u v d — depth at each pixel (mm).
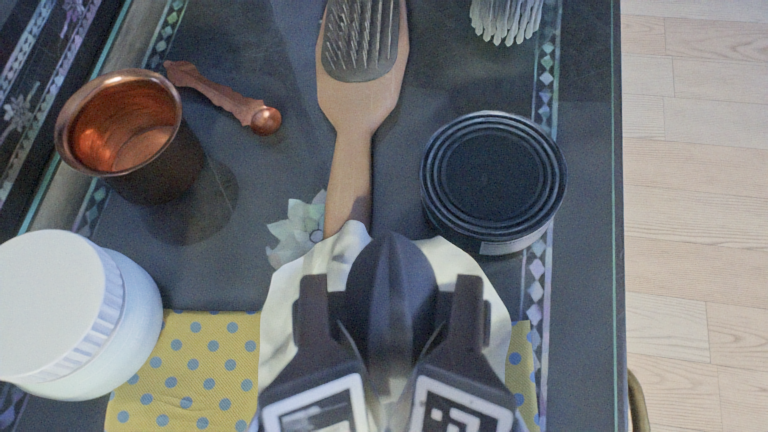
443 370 101
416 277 123
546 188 323
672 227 1087
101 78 348
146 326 312
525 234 309
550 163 329
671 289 1037
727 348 987
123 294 301
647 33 1287
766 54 1242
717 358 981
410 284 121
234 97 390
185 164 356
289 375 99
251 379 317
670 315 1017
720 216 1090
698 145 1158
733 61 1240
